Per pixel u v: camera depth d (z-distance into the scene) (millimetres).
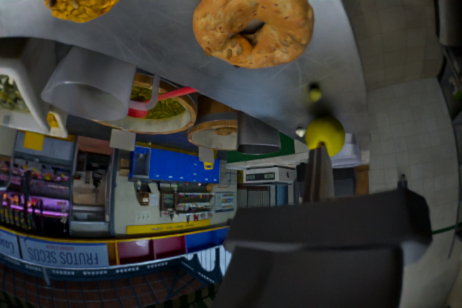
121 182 3731
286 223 75
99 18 92
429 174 962
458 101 599
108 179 5018
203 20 93
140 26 113
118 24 105
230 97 247
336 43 127
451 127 742
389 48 862
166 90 376
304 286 50
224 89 225
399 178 1217
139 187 4054
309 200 89
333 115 289
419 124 1083
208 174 5195
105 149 4617
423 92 1021
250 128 386
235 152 1077
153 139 3635
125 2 86
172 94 345
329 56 147
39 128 232
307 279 52
